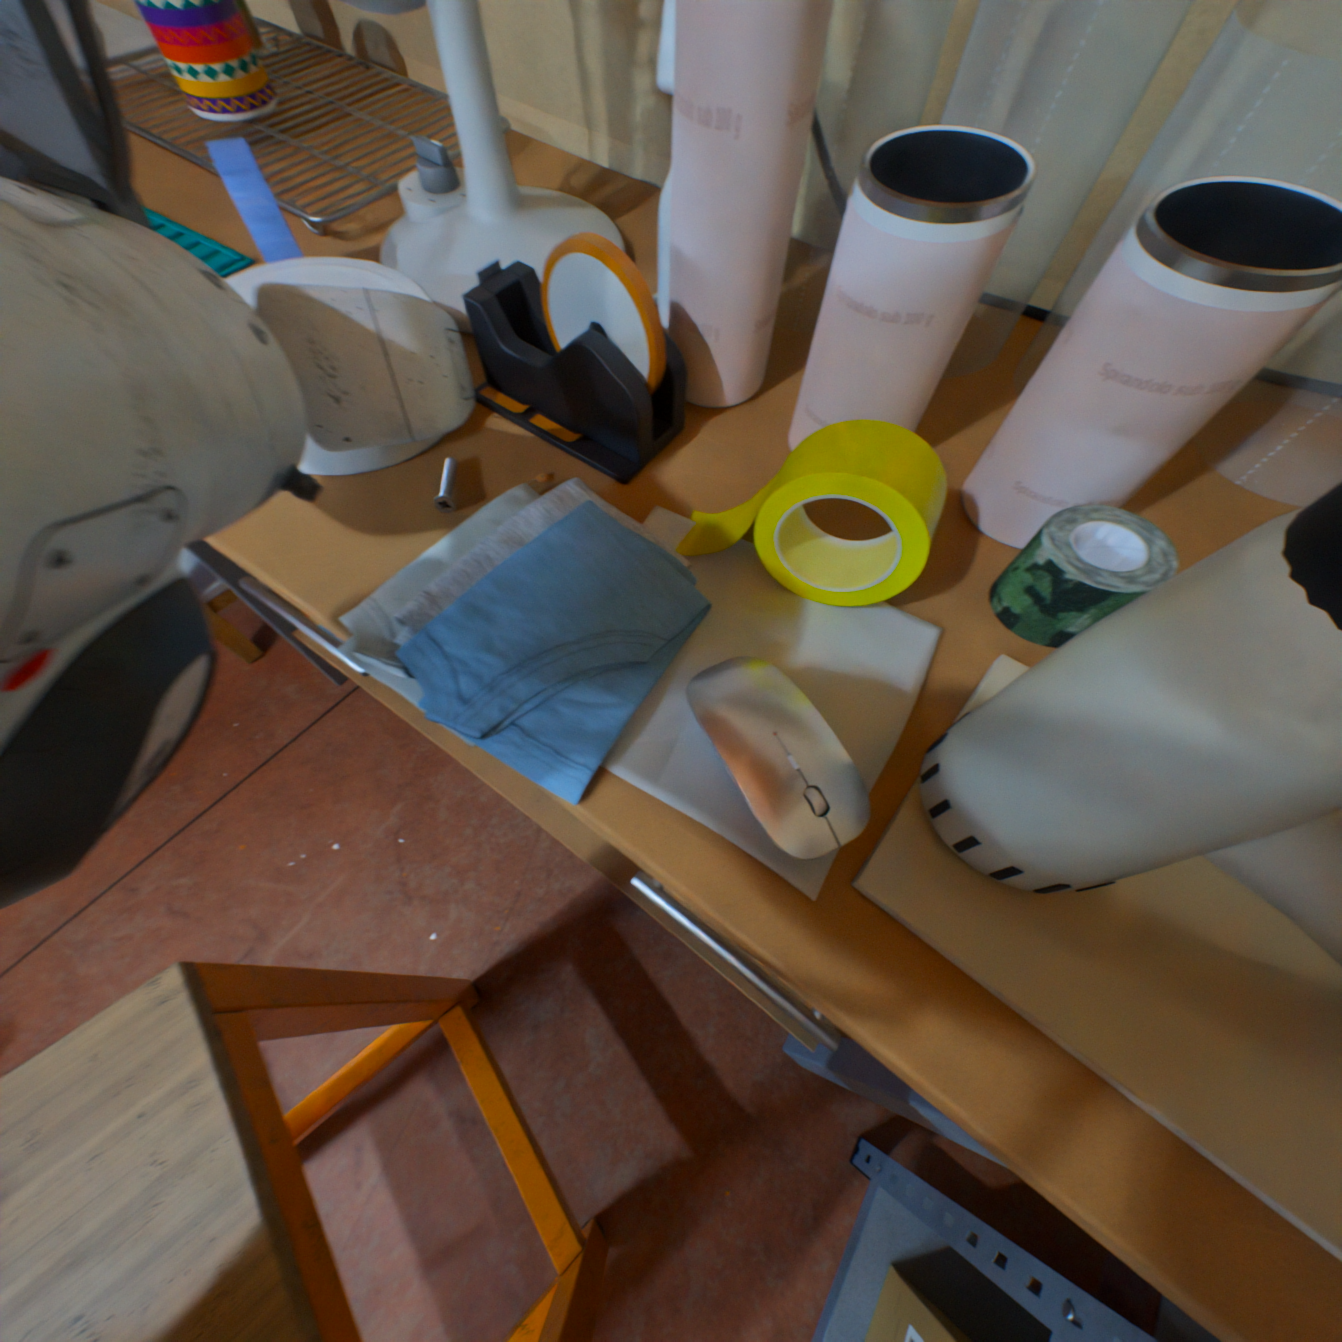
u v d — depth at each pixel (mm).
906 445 274
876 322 306
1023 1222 863
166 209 551
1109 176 416
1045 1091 227
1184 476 389
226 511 182
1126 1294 797
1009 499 341
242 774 1186
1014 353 457
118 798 153
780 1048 952
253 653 1302
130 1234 334
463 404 274
